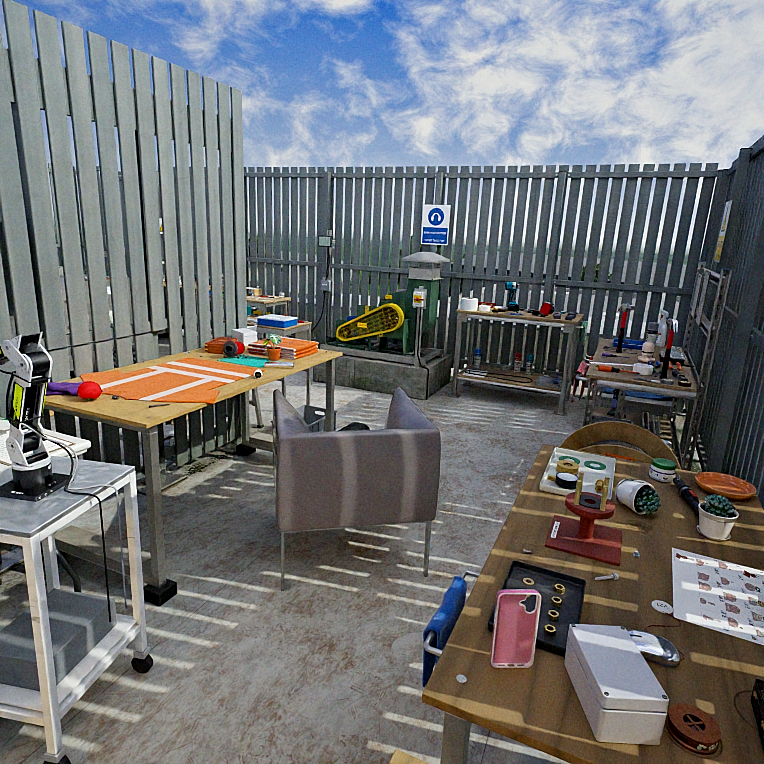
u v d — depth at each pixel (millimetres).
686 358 3887
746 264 3308
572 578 1226
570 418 4925
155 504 2221
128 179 2760
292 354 3176
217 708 1833
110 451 2899
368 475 2341
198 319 3358
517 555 1331
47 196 2408
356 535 2886
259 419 4311
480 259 5738
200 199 3217
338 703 1870
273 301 5991
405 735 1765
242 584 2457
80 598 1846
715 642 1078
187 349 3294
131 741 1711
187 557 2638
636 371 3119
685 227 4932
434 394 5468
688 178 4846
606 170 5090
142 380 2622
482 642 1044
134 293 2889
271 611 2295
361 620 2265
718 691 962
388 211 6041
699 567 1320
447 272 5883
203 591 2401
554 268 5457
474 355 5656
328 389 3444
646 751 843
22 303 2376
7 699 1581
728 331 3524
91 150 2562
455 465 3813
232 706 1843
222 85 3250
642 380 2976
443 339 6097
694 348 5026
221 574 2521
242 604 2329
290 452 2248
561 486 1690
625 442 2738
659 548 1393
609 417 3927
